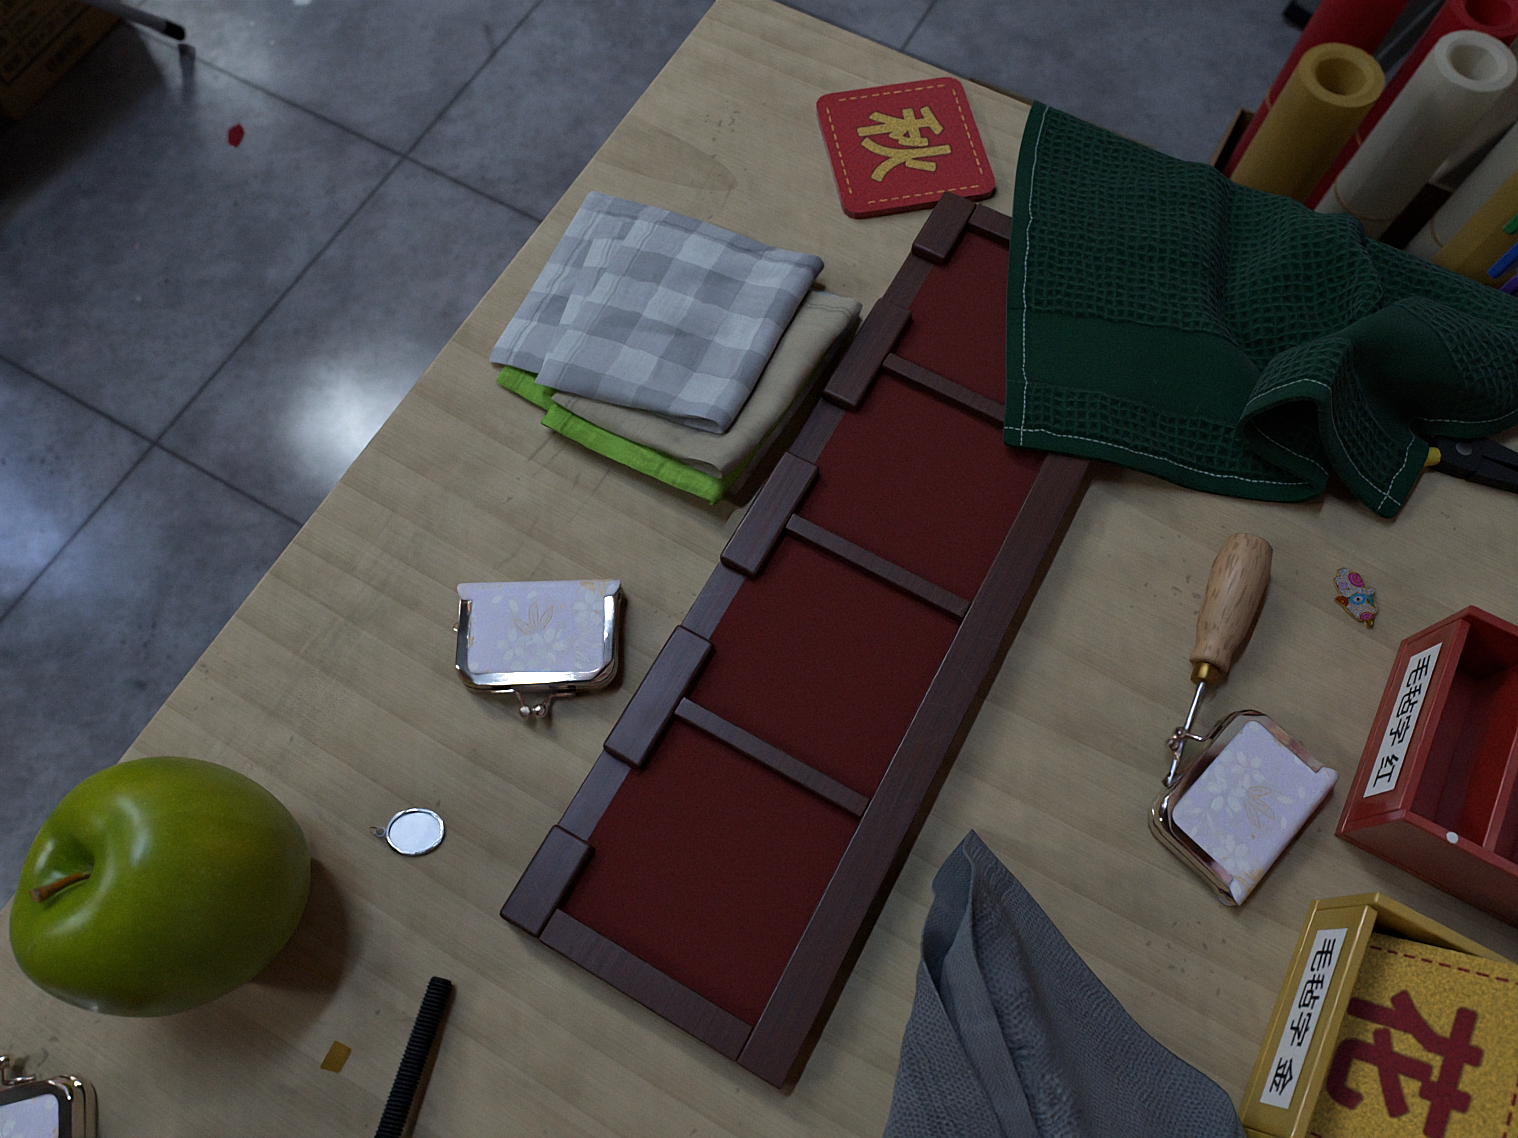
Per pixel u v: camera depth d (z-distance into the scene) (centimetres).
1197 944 42.3
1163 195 54.4
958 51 175.1
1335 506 49.5
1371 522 49.2
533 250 54.9
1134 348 50.6
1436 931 37.8
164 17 177.5
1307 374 45.6
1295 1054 38.1
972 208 54.1
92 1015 41.3
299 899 39.3
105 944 33.6
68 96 171.0
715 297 51.7
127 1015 36.0
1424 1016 37.0
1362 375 47.3
